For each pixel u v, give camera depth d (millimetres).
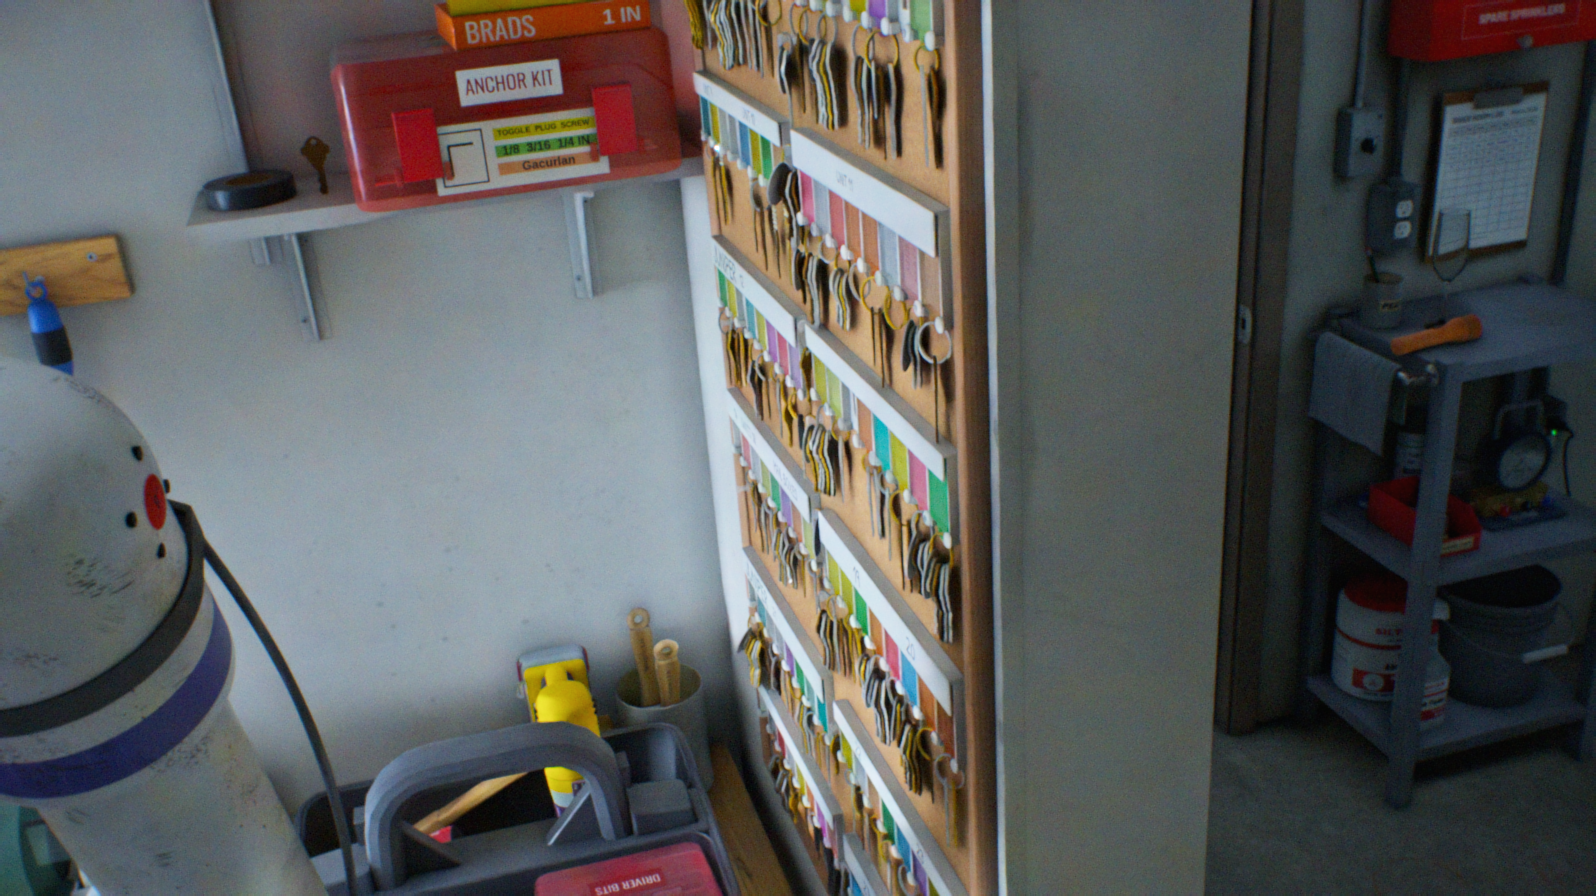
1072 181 748
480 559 1637
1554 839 2753
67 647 583
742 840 1631
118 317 1434
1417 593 2674
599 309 1563
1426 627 2702
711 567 1721
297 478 1544
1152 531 847
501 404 1574
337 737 1673
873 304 938
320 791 1693
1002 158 731
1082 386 796
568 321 1559
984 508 825
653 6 1459
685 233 1556
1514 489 2799
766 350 1211
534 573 1661
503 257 1514
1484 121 2687
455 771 1362
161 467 1501
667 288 1575
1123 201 760
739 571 1614
